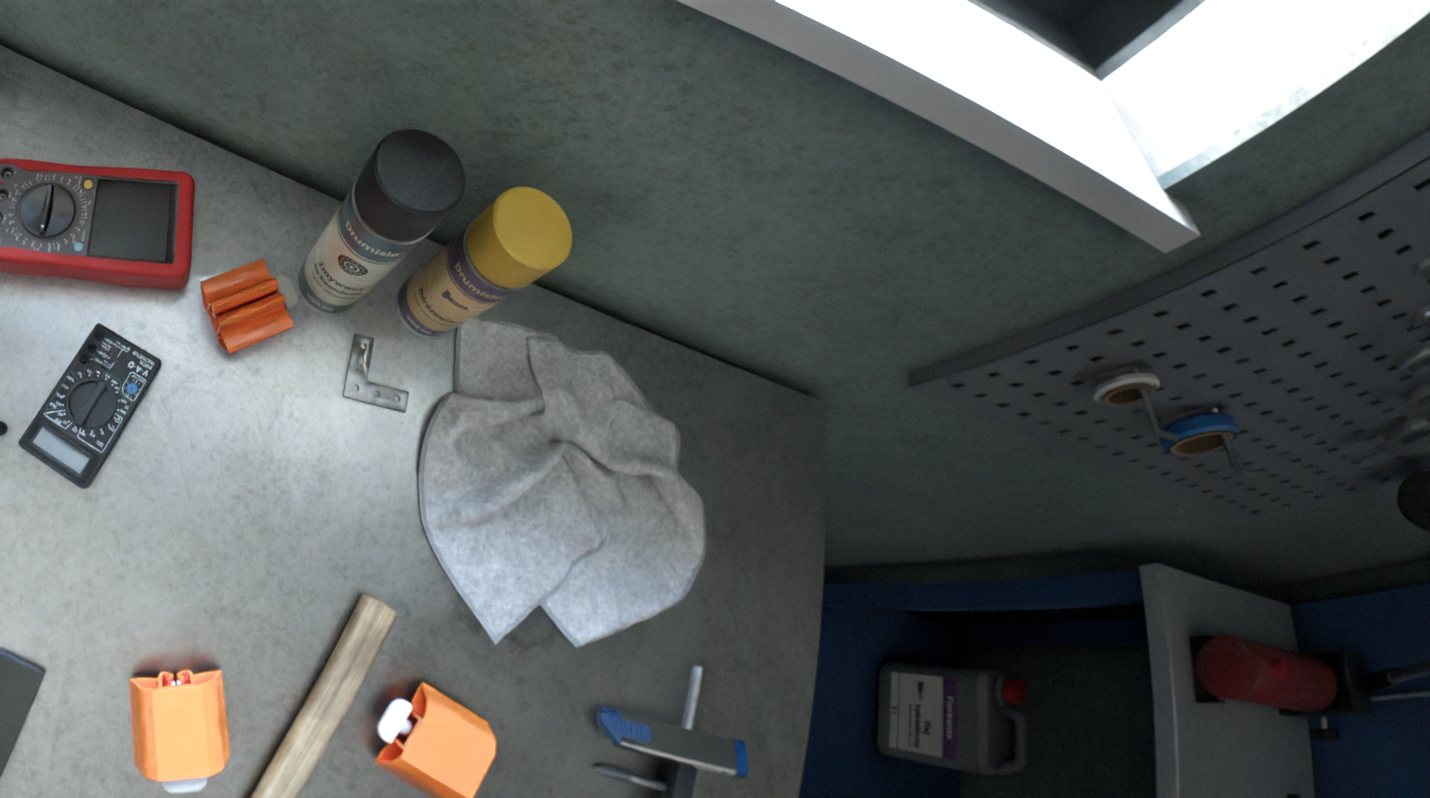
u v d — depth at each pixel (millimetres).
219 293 507
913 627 564
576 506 377
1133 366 168
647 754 242
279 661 337
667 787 226
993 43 212
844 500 519
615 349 477
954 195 234
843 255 313
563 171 421
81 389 461
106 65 656
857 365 365
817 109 267
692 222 380
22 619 357
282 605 364
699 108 318
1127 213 142
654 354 469
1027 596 321
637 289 466
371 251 393
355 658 321
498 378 468
